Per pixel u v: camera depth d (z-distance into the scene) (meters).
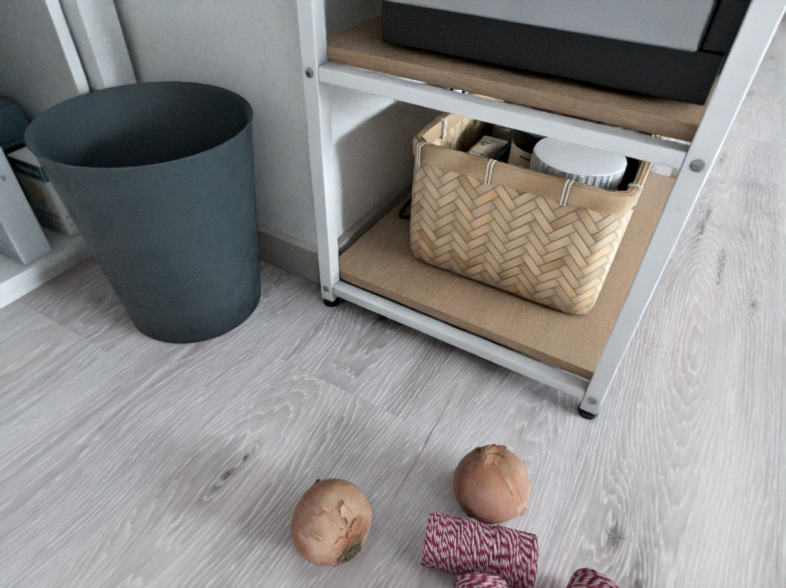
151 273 0.599
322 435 0.597
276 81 0.635
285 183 0.729
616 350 0.545
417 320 0.684
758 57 0.351
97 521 0.516
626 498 0.549
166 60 0.711
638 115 0.427
